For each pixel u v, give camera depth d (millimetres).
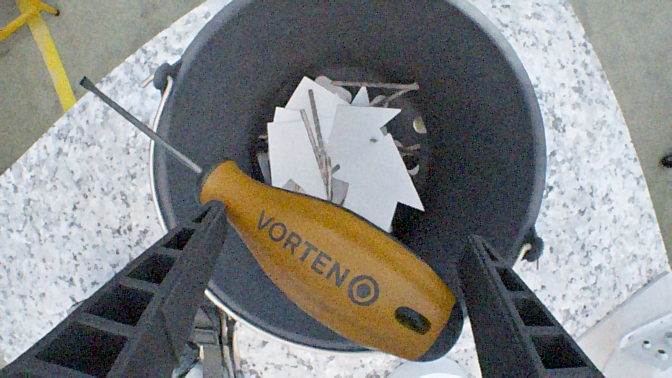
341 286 94
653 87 1258
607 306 550
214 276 269
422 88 431
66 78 1249
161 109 231
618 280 543
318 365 558
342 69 484
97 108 501
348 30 353
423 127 493
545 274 539
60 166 512
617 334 546
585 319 553
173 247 89
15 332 557
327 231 99
